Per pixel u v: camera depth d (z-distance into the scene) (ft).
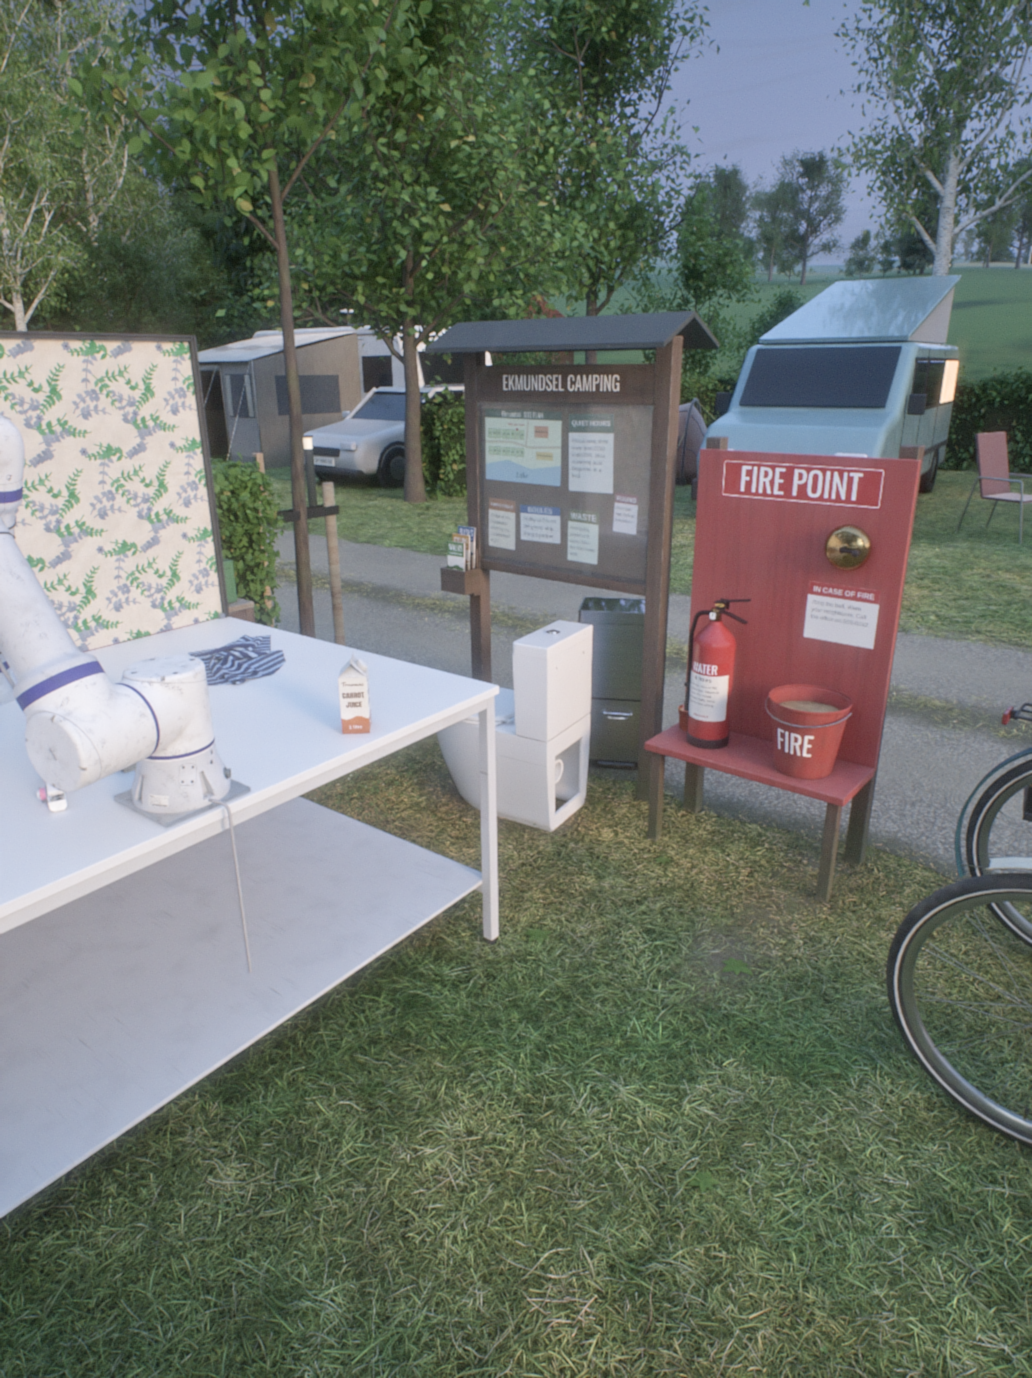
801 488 9.735
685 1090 7.359
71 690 5.223
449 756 12.065
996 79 49.176
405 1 13.577
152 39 12.660
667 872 10.550
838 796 9.418
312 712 7.736
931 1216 6.261
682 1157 6.695
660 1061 7.680
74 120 12.195
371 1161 6.725
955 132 49.531
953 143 49.652
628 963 8.893
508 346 10.969
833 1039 7.840
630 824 11.639
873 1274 5.865
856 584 9.639
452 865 9.320
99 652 9.441
